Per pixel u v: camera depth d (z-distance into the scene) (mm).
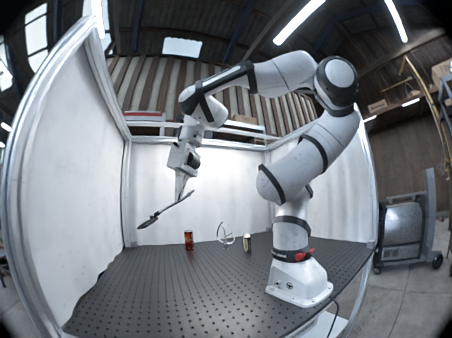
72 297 170
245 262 621
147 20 2029
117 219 714
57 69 108
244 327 224
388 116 1937
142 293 338
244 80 334
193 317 262
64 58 112
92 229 410
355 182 614
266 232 1181
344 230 657
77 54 169
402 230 786
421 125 1294
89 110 348
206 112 421
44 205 162
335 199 733
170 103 1655
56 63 95
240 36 3008
